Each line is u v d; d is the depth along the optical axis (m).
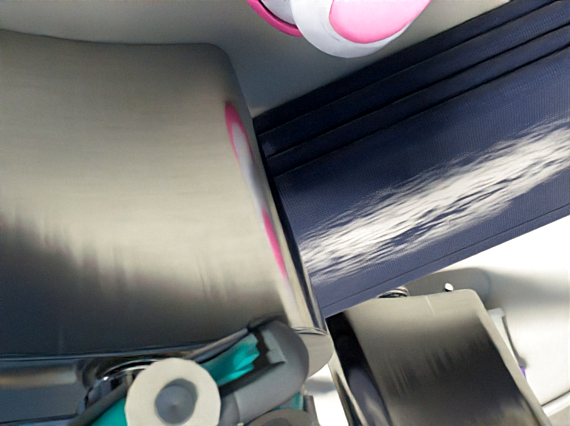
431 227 0.252
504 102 0.214
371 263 0.258
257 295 0.146
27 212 0.149
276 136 0.233
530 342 0.449
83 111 0.181
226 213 0.163
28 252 0.141
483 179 0.238
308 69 0.239
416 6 0.171
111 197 0.160
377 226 0.241
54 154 0.166
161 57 0.209
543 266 0.381
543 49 0.220
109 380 0.127
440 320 0.326
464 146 0.224
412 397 0.289
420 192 0.235
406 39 0.240
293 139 0.232
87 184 0.161
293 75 0.239
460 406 0.292
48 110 0.177
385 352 0.303
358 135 0.224
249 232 0.160
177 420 0.075
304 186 0.218
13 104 0.174
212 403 0.077
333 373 0.300
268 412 0.093
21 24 0.200
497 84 0.214
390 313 0.322
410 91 0.229
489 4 0.239
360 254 0.252
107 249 0.148
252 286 0.148
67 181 0.160
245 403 0.079
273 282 0.149
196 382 0.077
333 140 0.225
